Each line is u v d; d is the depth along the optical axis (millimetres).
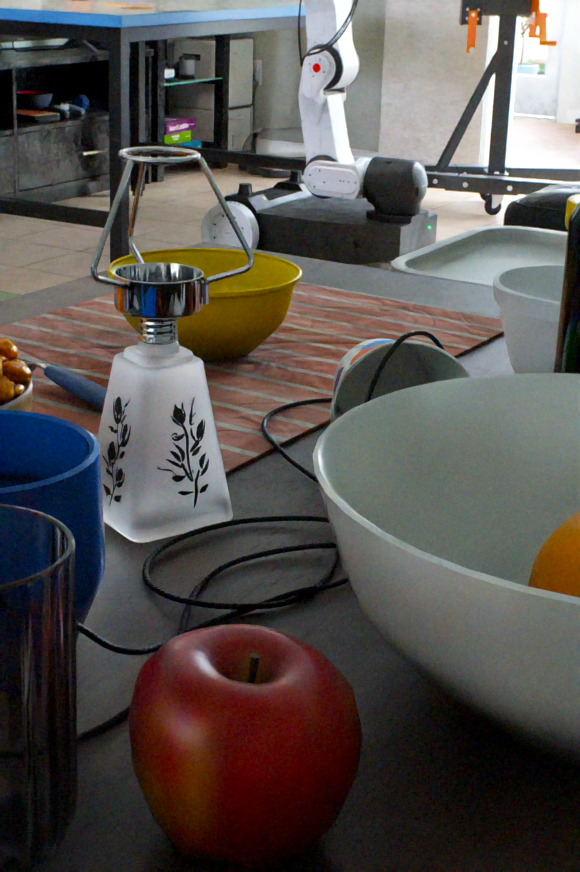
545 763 491
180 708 405
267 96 6751
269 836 409
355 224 4423
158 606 595
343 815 458
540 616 417
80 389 830
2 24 4152
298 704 407
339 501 474
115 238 4180
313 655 433
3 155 5164
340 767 413
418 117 6305
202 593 609
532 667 430
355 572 485
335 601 606
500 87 5545
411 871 431
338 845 442
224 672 429
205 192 5853
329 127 4532
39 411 822
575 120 8098
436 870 432
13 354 695
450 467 606
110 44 3998
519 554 606
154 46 5850
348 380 804
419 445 596
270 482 735
